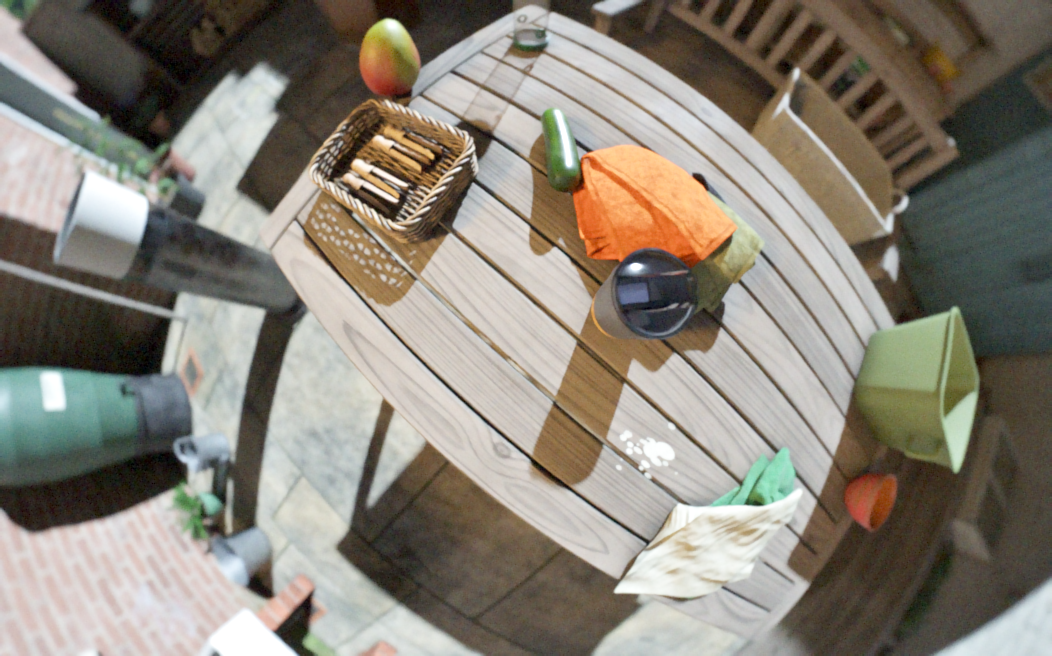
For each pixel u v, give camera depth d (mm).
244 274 766
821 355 355
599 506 331
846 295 369
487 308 366
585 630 900
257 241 1161
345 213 385
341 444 1029
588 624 906
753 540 276
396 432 1040
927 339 215
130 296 804
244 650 378
